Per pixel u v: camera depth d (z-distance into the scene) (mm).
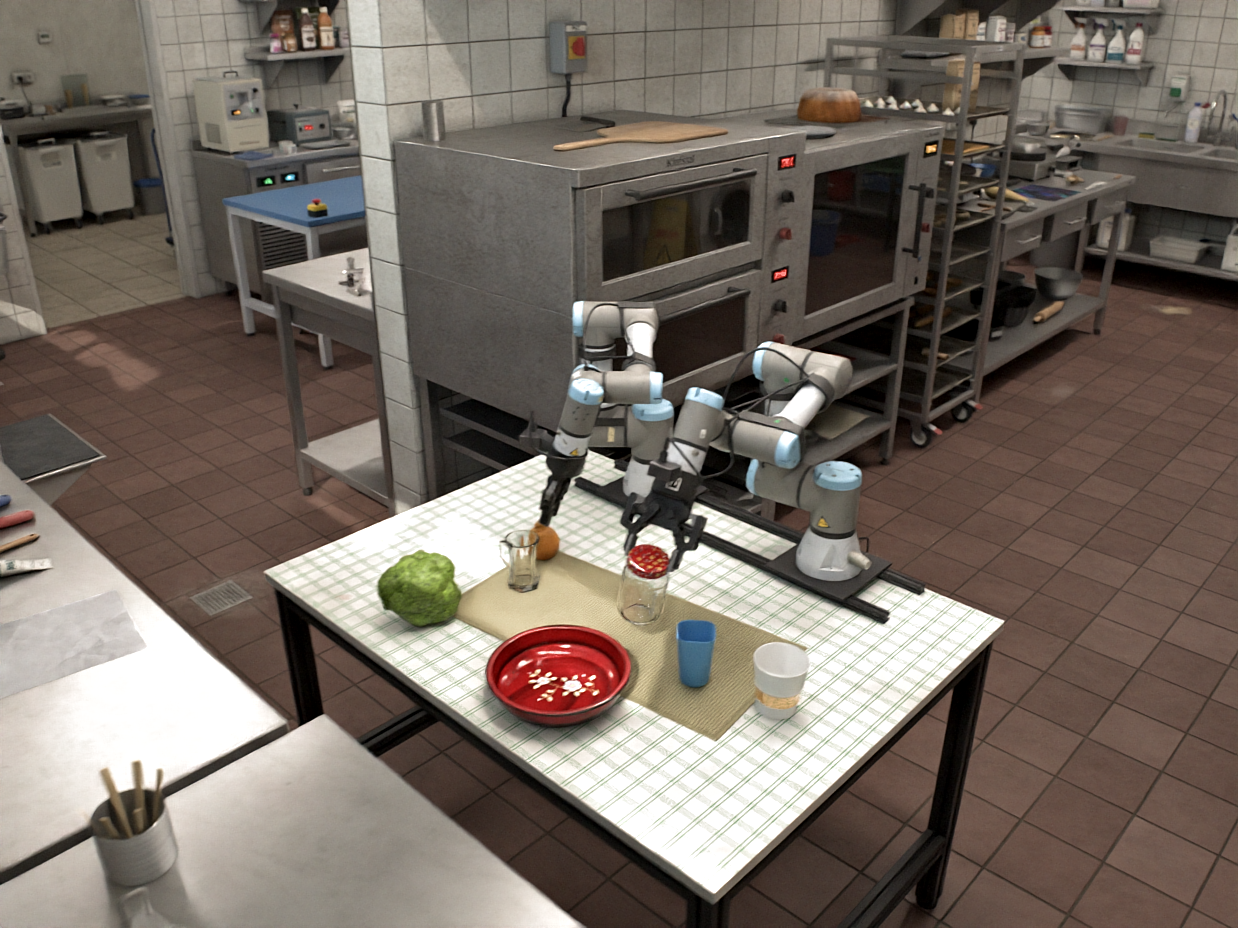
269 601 3281
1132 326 5834
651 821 1448
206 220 6178
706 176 2685
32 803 1272
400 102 2816
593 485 2354
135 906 1130
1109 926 2130
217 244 6170
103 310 6155
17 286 5566
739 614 1918
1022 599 3281
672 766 1550
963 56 4576
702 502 2306
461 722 1668
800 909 2190
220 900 1141
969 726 1963
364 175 2963
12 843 1210
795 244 3085
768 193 2911
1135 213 6954
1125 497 3917
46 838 1219
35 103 8224
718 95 3773
